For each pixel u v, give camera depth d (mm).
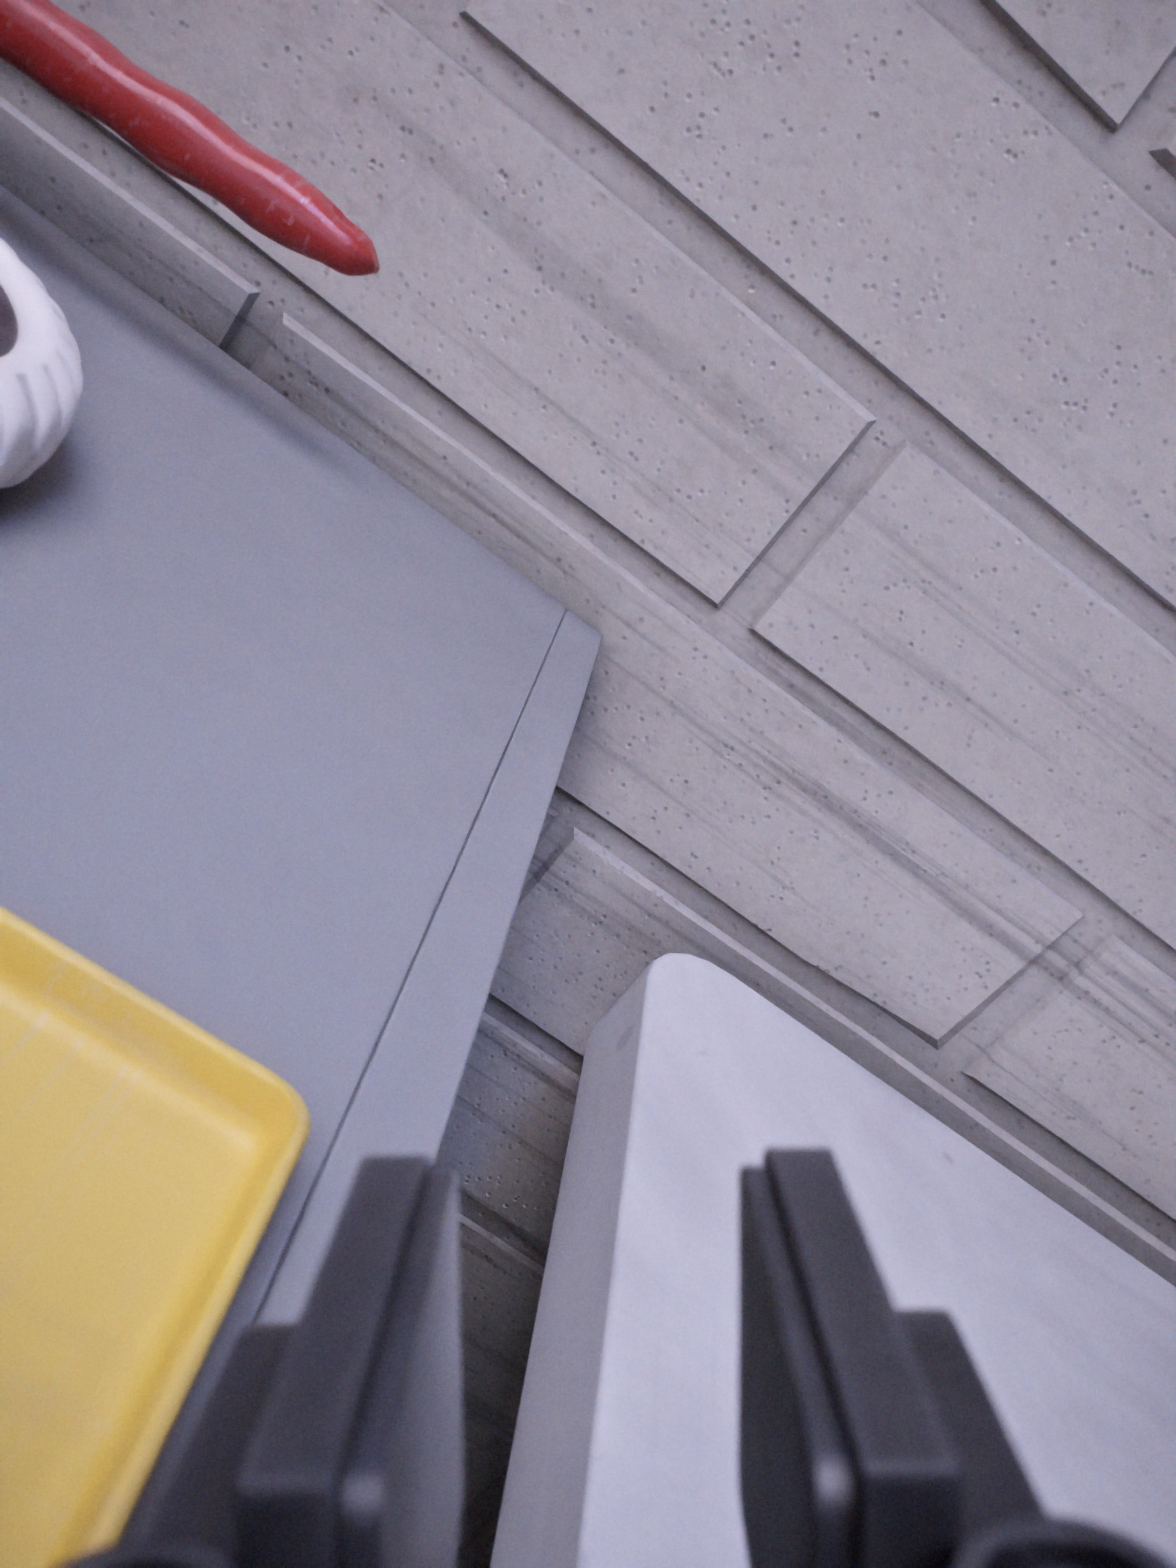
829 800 544
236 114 460
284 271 482
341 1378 76
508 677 424
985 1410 86
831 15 435
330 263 414
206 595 339
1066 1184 612
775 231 461
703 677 527
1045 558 499
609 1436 325
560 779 550
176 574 337
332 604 382
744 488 496
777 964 581
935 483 491
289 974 247
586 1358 353
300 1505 68
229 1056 202
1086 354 469
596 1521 304
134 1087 201
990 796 539
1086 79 436
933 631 513
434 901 297
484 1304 669
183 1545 67
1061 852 546
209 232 479
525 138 456
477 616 448
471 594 461
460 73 450
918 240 459
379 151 461
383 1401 76
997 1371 456
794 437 488
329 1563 69
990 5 432
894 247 460
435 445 499
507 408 491
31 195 476
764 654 525
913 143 447
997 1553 67
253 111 459
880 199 455
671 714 535
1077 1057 584
